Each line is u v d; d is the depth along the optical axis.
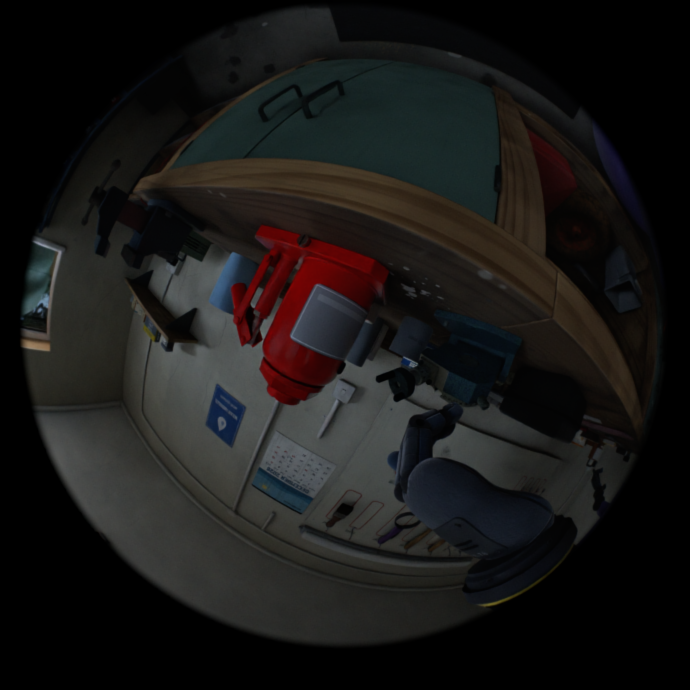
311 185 0.125
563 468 0.470
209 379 0.844
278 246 0.227
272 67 0.326
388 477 0.648
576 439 0.427
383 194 0.116
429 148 0.157
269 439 0.769
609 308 0.352
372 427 0.683
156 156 0.571
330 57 0.275
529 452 0.543
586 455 0.411
